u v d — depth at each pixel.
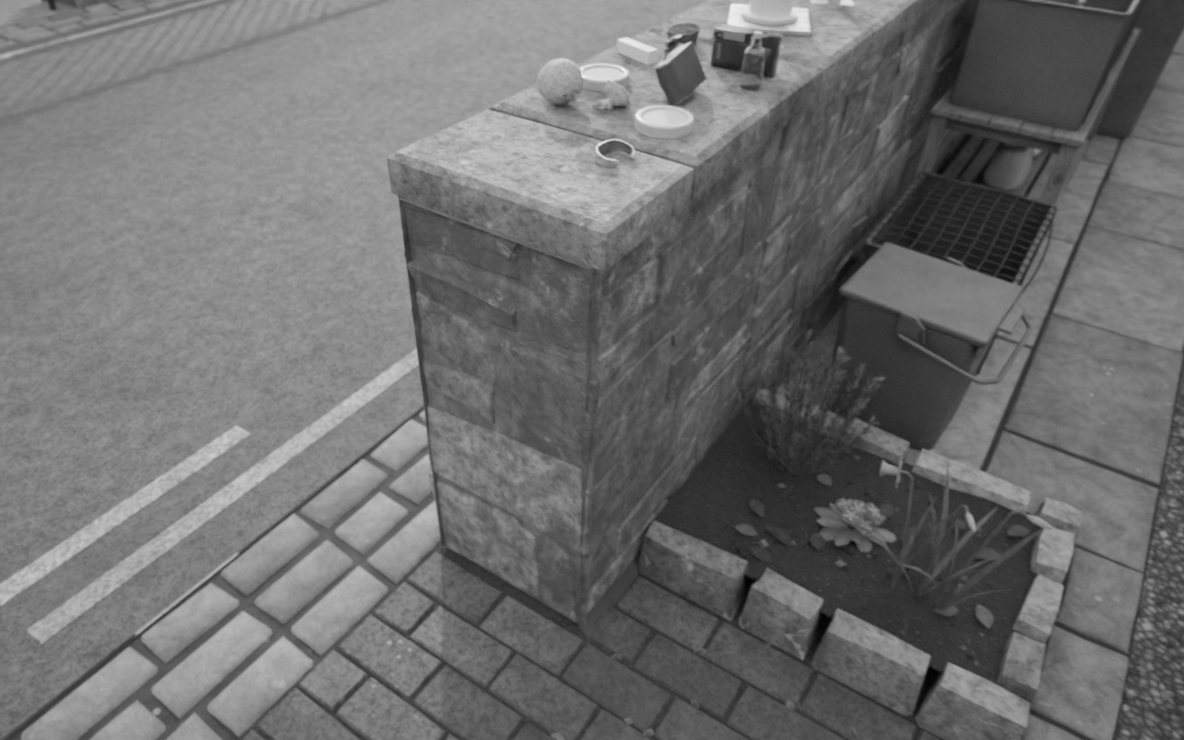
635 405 1.550
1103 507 2.043
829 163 2.071
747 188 1.624
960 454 2.184
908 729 1.595
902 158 2.771
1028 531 1.856
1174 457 2.188
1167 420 2.296
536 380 1.426
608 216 1.194
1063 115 2.525
